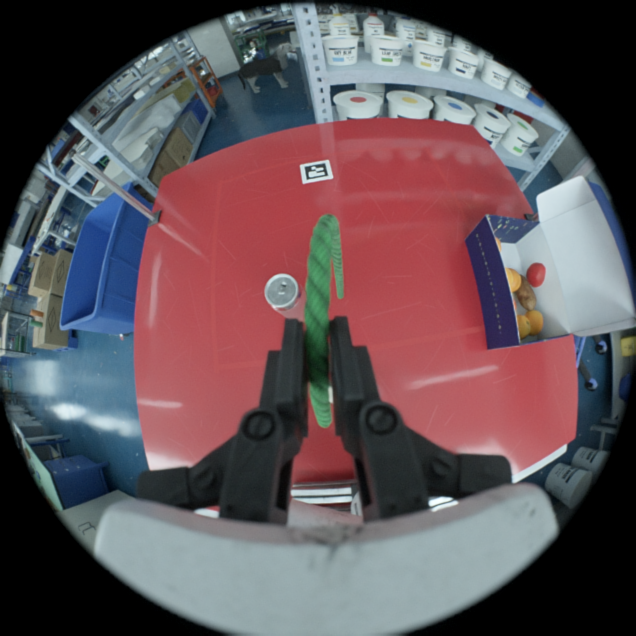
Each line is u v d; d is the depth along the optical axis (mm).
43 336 1250
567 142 816
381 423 55
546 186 1241
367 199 557
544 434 369
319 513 266
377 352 488
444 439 430
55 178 610
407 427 57
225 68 2174
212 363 540
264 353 525
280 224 579
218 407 519
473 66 310
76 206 2547
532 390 404
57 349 1638
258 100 1972
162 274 619
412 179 550
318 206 573
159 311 596
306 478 460
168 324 582
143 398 558
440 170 544
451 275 490
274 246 569
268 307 542
